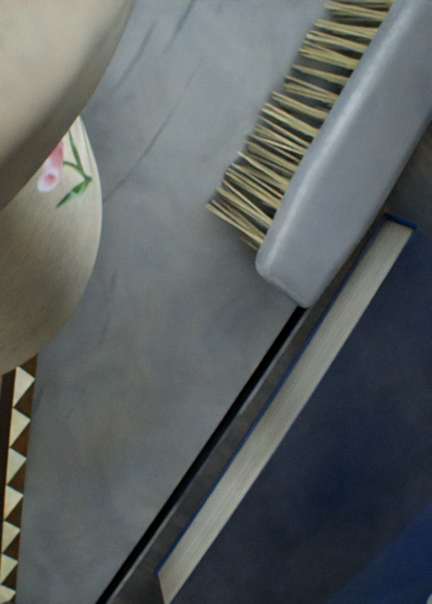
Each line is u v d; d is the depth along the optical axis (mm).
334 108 204
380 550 300
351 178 204
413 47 195
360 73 199
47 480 268
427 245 255
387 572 307
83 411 264
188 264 259
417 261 256
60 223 93
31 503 269
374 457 280
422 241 254
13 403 187
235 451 291
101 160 236
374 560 301
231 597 280
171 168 245
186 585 270
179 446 282
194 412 280
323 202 203
